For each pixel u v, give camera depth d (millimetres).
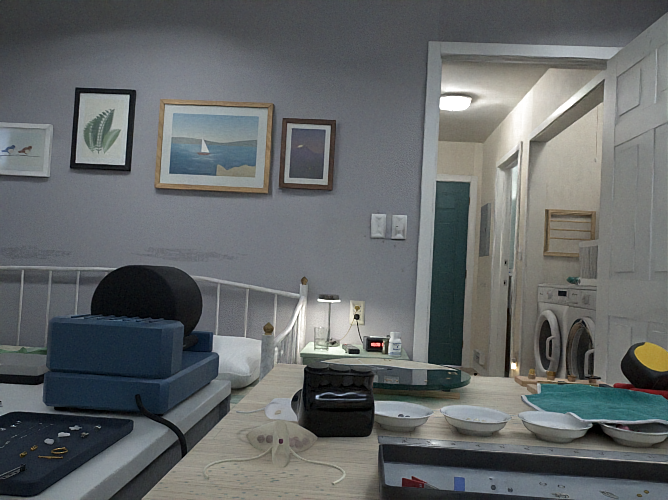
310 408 614
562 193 4540
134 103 2931
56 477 451
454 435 658
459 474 502
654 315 2262
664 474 509
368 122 2879
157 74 2947
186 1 2955
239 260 2883
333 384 627
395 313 2832
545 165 4488
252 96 2916
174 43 2949
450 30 2877
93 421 606
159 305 729
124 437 582
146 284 731
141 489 581
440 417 738
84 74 2967
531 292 4452
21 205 2955
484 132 6025
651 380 902
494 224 5607
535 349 4278
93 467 493
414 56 2881
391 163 2864
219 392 831
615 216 2643
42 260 2937
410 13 2891
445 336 6415
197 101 2904
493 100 4947
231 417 683
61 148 2957
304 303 2812
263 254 2878
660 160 2283
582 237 4517
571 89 3648
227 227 2894
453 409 707
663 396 900
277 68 2915
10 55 2992
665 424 673
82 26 2979
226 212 2897
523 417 683
